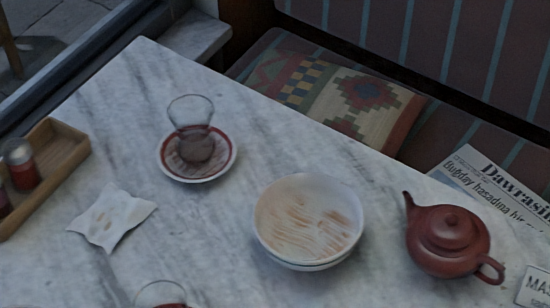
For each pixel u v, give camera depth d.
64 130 1.275
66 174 1.240
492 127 1.675
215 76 1.362
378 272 1.139
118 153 1.274
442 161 1.622
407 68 1.847
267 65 1.688
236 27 1.879
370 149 1.264
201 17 1.812
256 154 1.265
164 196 1.224
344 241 1.149
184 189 1.230
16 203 1.218
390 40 1.703
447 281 1.127
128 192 1.230
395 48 1.707
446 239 1.078
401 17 1.654
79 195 1.229
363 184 1.226
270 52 1.726
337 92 1.615
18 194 1.227
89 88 1.355
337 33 1.773
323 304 1.112
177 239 1.179
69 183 1.243
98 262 1.161
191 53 1.749
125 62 1.387
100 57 1.677
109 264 1.158
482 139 1.657
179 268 1.151
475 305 1.105
